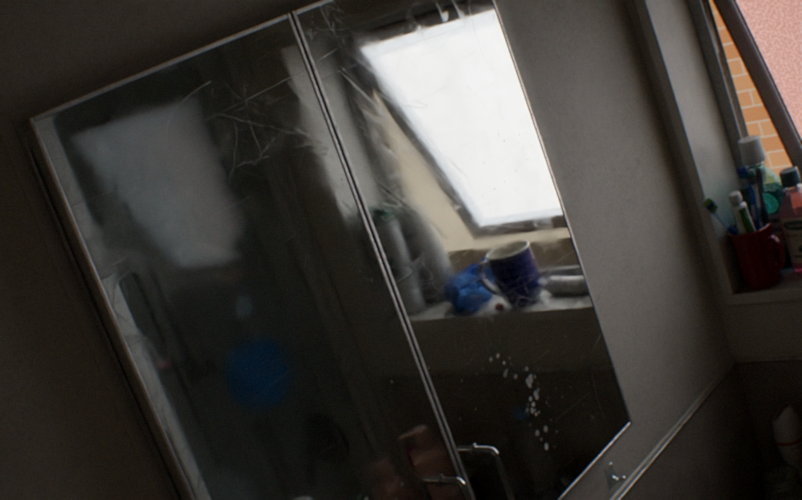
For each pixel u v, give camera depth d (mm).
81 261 1087
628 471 1760
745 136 2051
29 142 1064
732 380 2006
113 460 1118
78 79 1133
